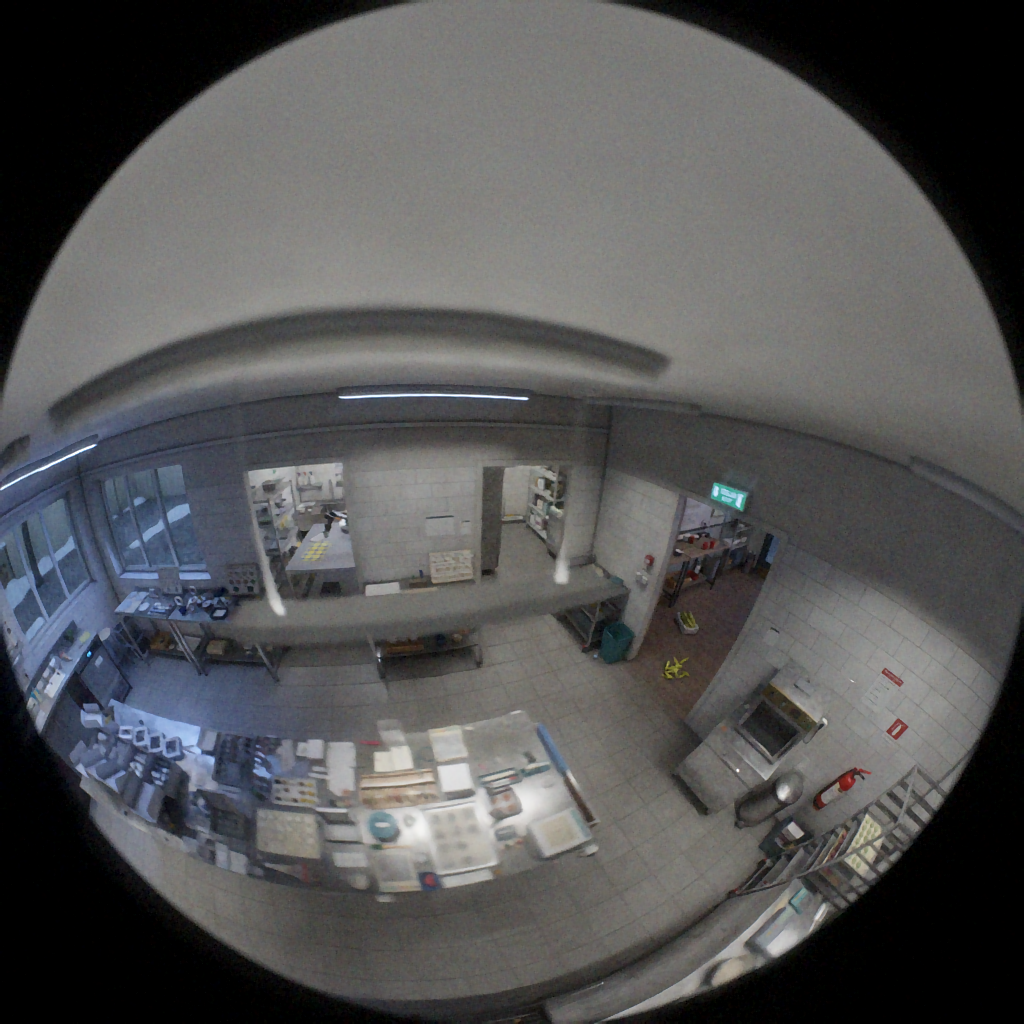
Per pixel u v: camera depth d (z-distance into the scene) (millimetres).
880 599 768
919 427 184
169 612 1648
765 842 667
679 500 2472
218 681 1938
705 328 309
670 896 587
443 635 3199
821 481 1218
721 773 1217
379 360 408
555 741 2184
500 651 3312
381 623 653
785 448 1455
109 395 162
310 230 123
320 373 965
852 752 579
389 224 143
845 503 1057
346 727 2047
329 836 665
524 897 791
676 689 2658
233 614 1997
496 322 409
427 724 2273
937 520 407
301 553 3338
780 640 1462
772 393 576
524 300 333
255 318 263
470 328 398
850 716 735
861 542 944
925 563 478
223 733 944
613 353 493
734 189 63
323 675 2564
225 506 2095
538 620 3895
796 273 107
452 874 632
